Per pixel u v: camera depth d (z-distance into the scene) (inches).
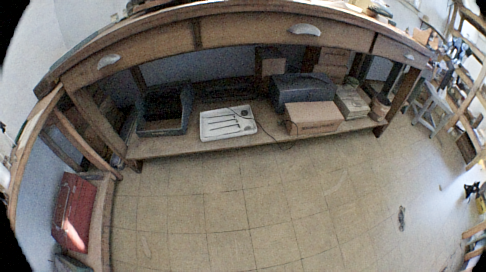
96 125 20.89
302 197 33.58
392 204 29.73
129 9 20.29
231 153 40.83
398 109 33.03
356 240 25.83
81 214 18.07
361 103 37.11
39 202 10.12
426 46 16.80
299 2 12.37
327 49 35.24
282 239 27.87
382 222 27.29
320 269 22.90
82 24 19.51
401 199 30.05
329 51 35.80
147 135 32.99
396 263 19.05
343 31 15.92
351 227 28.02
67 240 10.91
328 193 33.82
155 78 42.91
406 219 26.00
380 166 37.38
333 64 39.38
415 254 18.35
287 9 13.02
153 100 40.24
